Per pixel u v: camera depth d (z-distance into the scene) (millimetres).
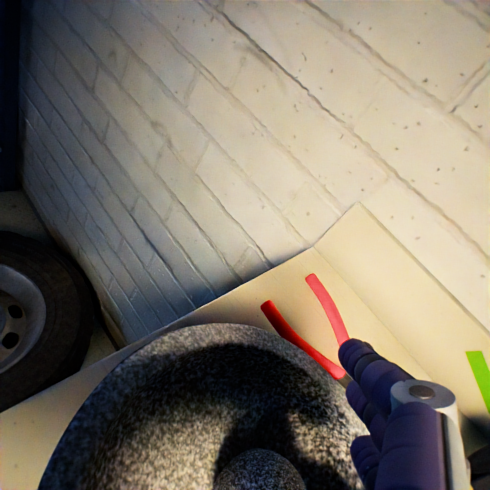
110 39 737
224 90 566
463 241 391
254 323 349
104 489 153
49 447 201
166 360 179
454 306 397
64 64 898
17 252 998
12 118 1127
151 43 654
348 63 425
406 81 388
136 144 773
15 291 981
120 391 157
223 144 599
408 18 371
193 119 632
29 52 1020
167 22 612
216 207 652
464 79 352
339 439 216
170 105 664
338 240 477
